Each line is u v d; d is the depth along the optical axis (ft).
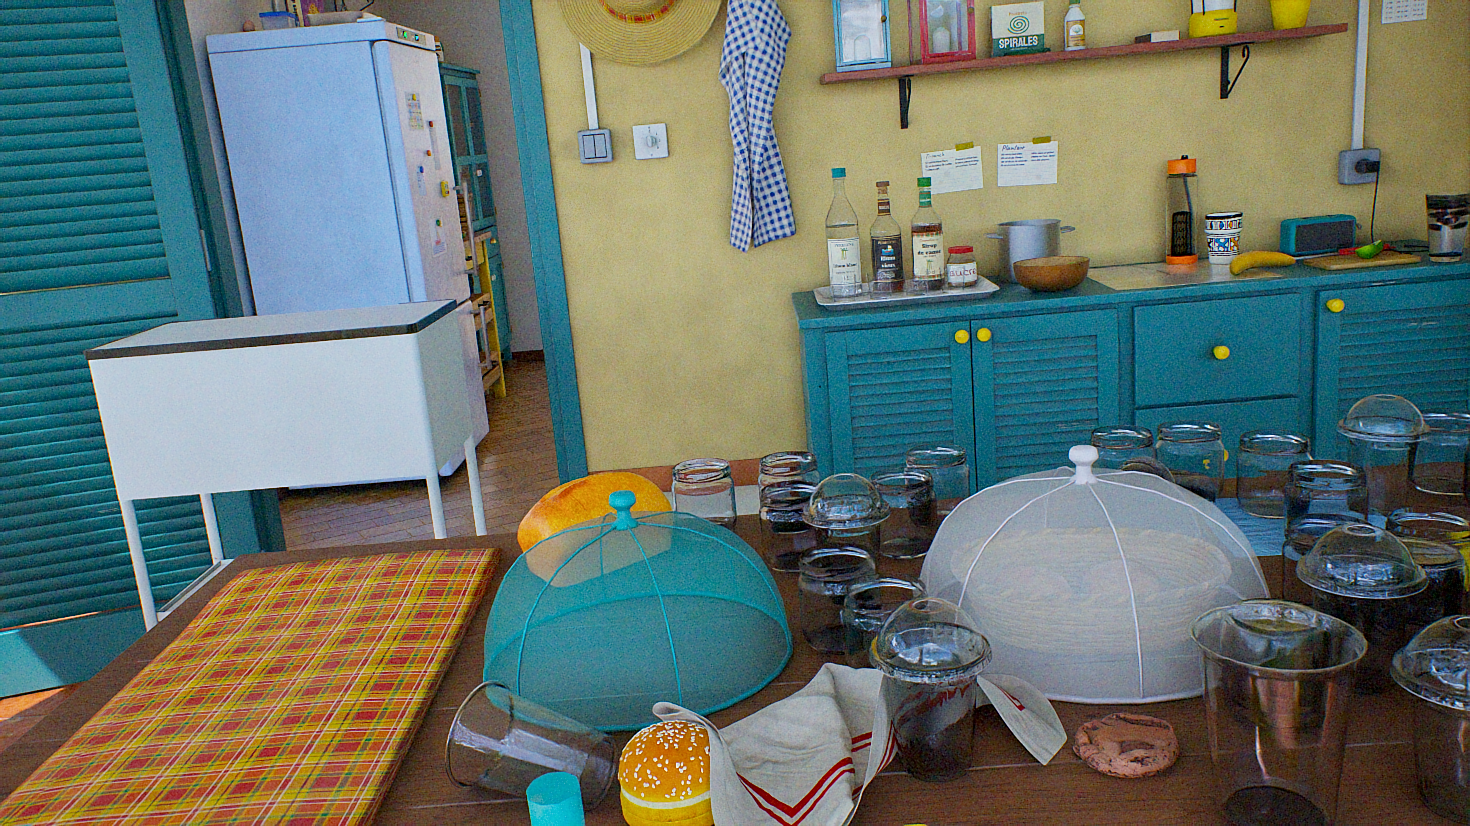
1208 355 8.749
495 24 22.468
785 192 9.849
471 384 16.814
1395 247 9.211
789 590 4.655
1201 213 9.941
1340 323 8.681
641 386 10.358
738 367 10.305
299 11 15.329
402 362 8.318
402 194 14.625
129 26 9.533
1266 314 8.673
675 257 10.094
